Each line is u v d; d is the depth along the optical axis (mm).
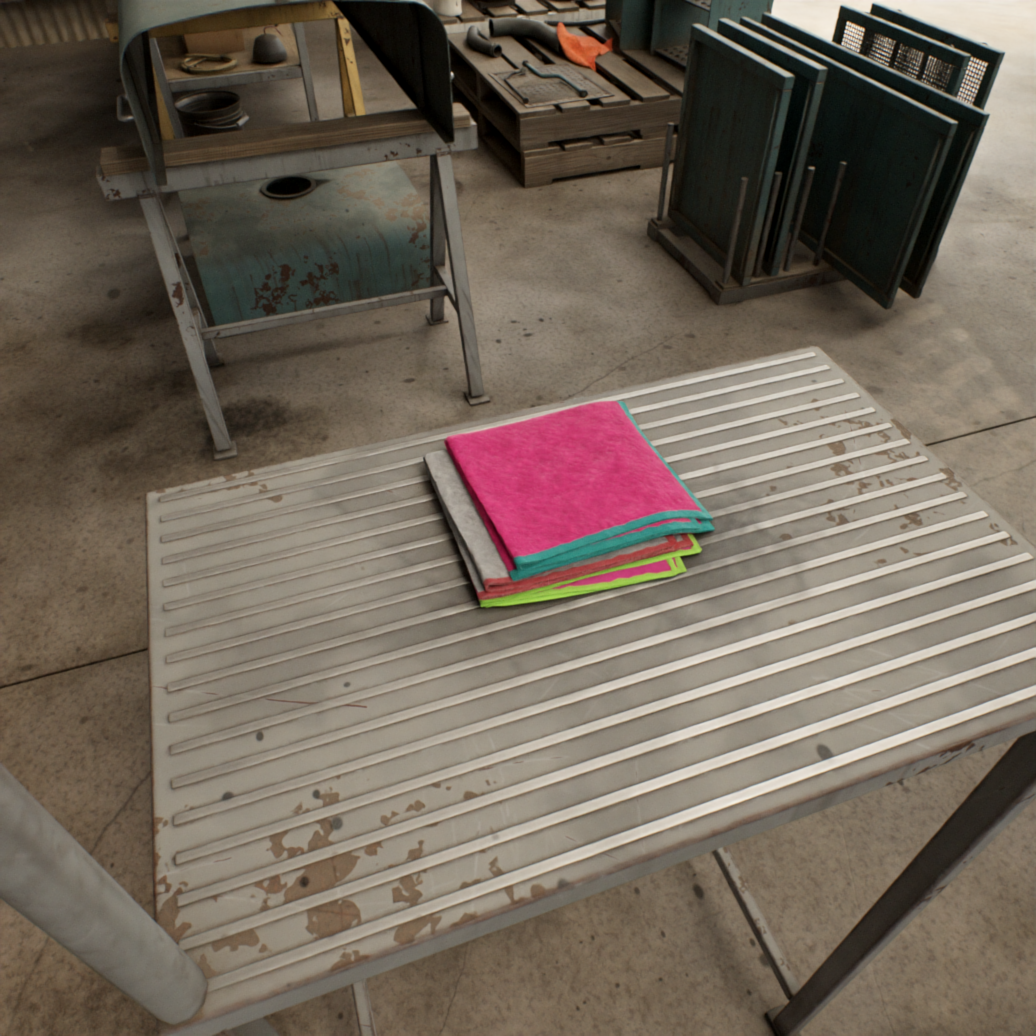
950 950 1253
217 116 3245
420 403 2259
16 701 1587
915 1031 1176
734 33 2477
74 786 1459
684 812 429
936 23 4938
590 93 3214
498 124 3360
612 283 2722
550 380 2331
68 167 3475
